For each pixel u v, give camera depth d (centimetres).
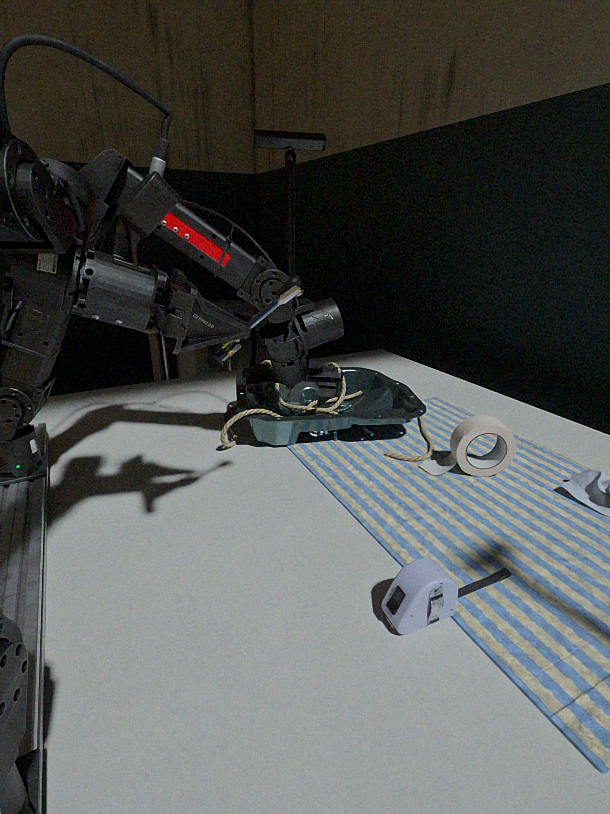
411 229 149.4
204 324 40.4
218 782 30.5
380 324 174.1
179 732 33.5
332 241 194.8
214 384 107.6
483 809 29.3
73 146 211.6
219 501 61.8
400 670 38.4
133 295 35.9
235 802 29.5
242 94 237.8
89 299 34.7
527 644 40.6
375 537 54.5
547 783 30.7
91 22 198.9
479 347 132.4
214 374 114.9
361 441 78.9
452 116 126.6
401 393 85.1
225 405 95.0
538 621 43.0
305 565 50.3
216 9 219.0
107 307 35.6
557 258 106.6
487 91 115.5
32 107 199.7
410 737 33.4
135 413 90.4
